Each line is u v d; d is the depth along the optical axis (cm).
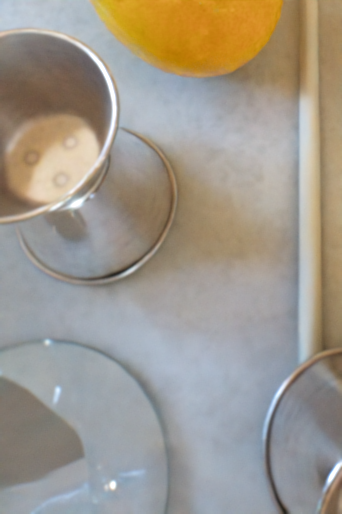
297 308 18.7
